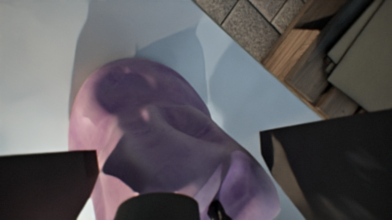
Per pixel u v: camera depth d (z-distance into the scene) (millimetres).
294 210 292
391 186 62
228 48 219
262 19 808
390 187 62
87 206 217
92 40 186
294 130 94
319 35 725
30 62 179
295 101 255
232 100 233
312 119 267
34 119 189
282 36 828
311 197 91
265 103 245
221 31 214
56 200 95
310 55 714
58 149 199
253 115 244
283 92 248
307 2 827
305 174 92
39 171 88
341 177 76
